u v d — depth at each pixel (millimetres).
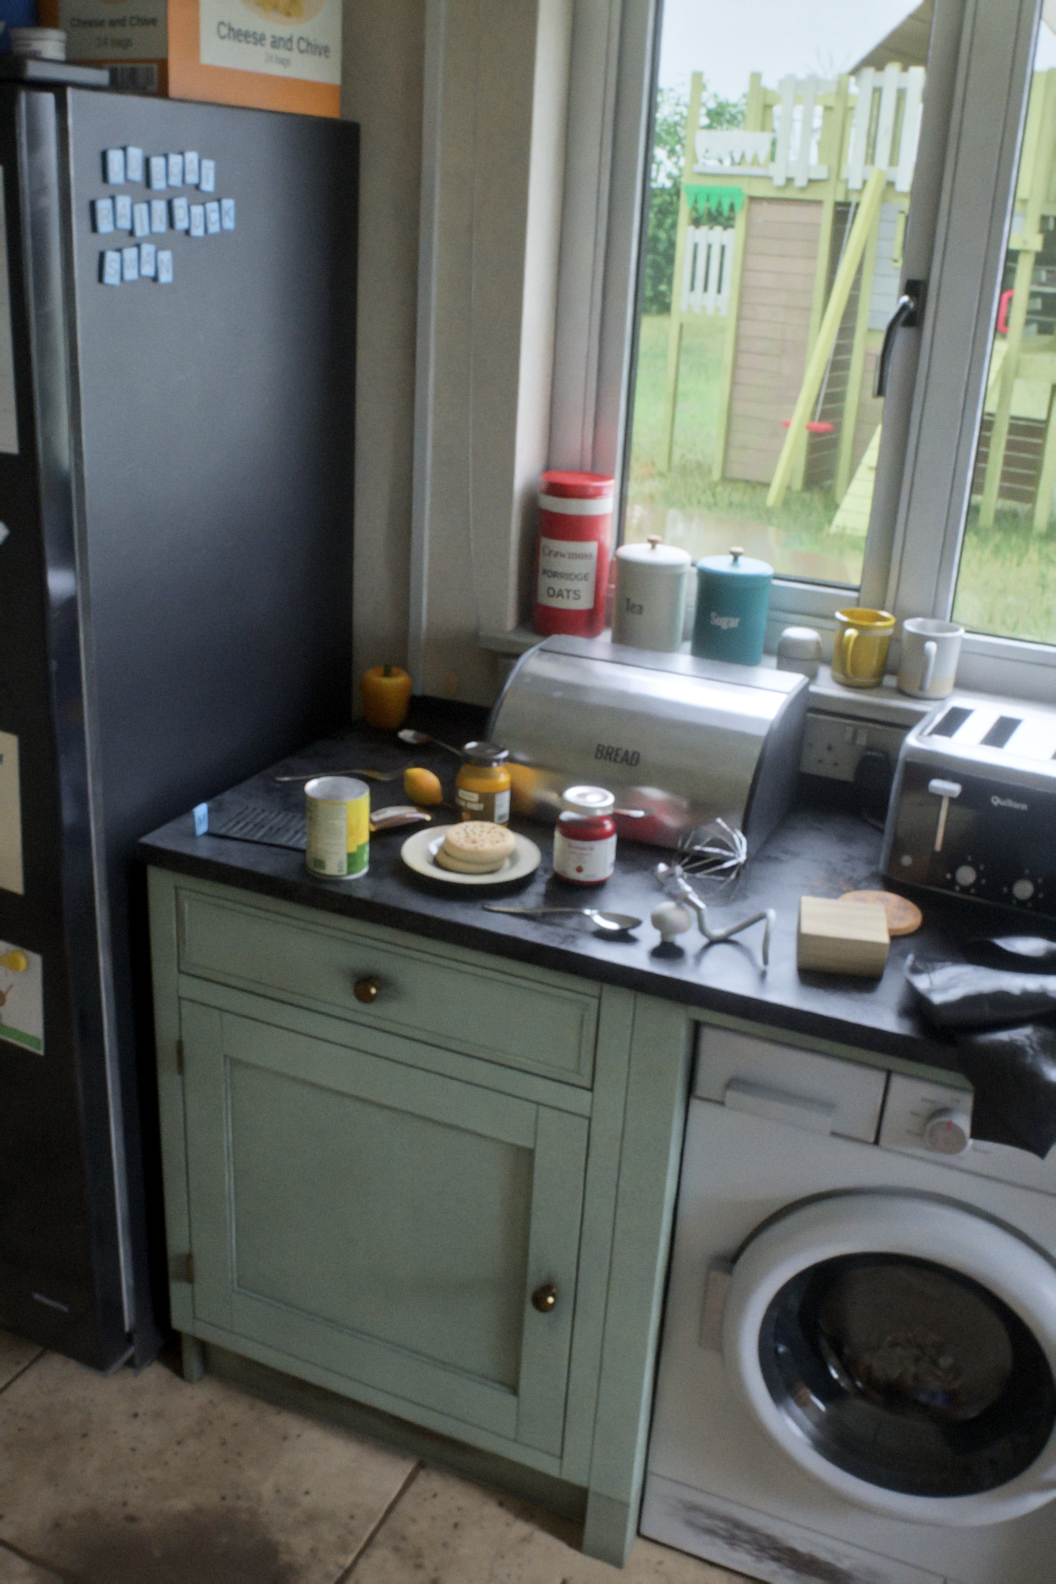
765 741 1878
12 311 1561
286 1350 2079
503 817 1930
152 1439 2118
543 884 1800
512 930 1682
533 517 2272
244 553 2020
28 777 1770
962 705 1922
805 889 1826
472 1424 1980
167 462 1825
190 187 1755
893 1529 1811
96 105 1580
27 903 1840
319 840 1766
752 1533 1907
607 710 1959
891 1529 1812
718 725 1910
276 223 1930
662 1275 1796
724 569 2100
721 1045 1681
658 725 1930
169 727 1941
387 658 2371
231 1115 1981
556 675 2018
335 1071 1869
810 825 2019
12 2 1710
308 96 1943
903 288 1999
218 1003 1913
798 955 1626
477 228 2081
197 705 1989
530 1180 1802
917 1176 1638
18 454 1619
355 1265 1978
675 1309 1836
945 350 1990
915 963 1621
